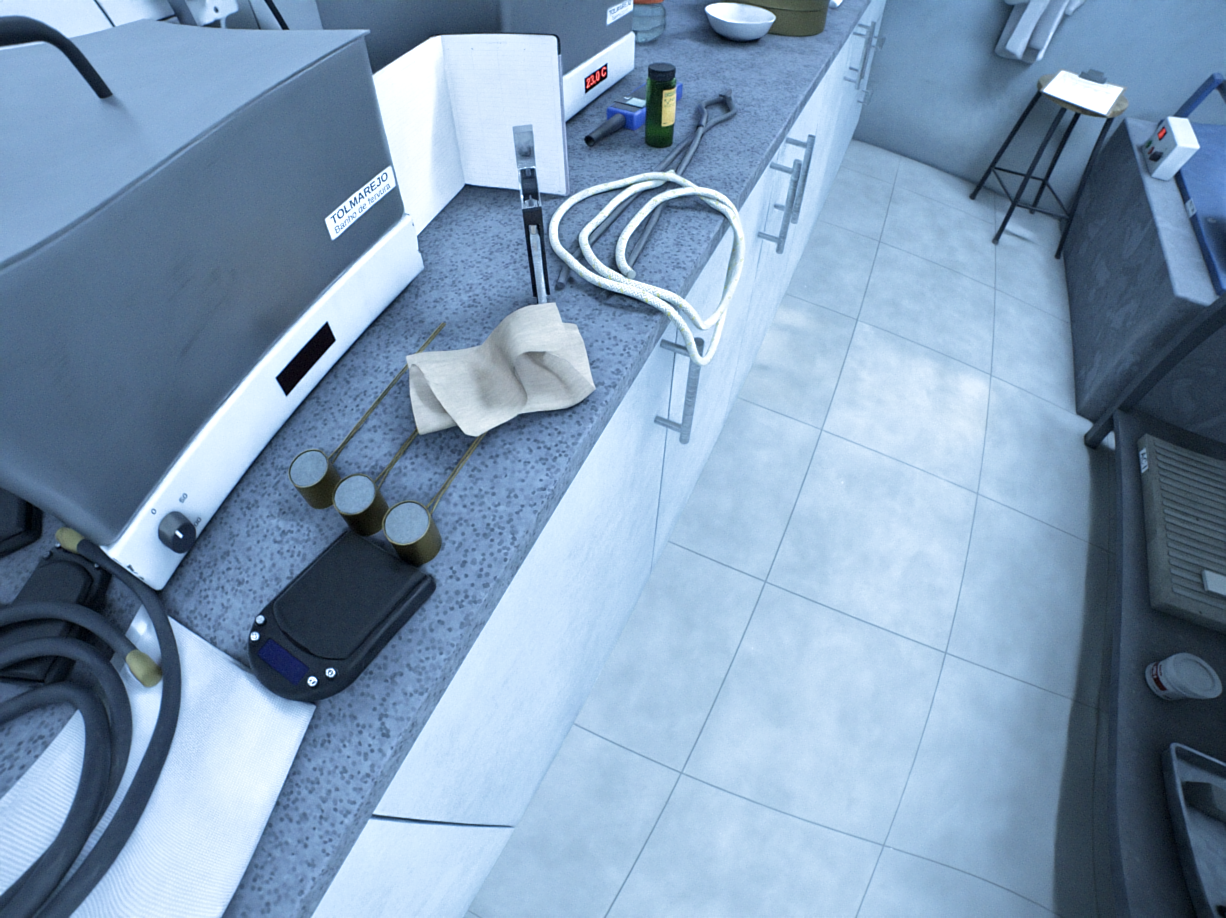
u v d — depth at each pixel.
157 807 0.277
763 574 1.346
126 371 0.291
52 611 0.336
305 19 0.634
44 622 0.344
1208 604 1.019
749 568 1.355
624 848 1.031
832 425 1.566
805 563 1.358
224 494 0.405
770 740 1.144
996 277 1.925
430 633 0.372
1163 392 1.361
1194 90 1.656
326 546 0.404
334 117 0.364
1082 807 1.000
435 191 0.588
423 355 0.465
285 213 0.365
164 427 0.333
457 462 0.442
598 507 0.648
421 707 0.350
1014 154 2.081
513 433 0.455
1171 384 1.332
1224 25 1.553
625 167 0.652
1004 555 1.346
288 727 0.315
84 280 0.248
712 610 1.303
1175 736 0.916
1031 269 1.966
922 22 1.876
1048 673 1.169
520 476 0.435
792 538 1.393
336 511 0.420
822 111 1.158
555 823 1.059
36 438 0.250
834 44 0.924
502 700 0.584
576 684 0.937
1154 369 1.233
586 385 0.451
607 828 1.054
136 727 0.315
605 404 0.470
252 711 0.307
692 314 0.541
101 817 0.281
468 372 0.453
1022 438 1.538
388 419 0.464
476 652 0.467
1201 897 0.775
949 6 1.787
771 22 0.857
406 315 0.526
